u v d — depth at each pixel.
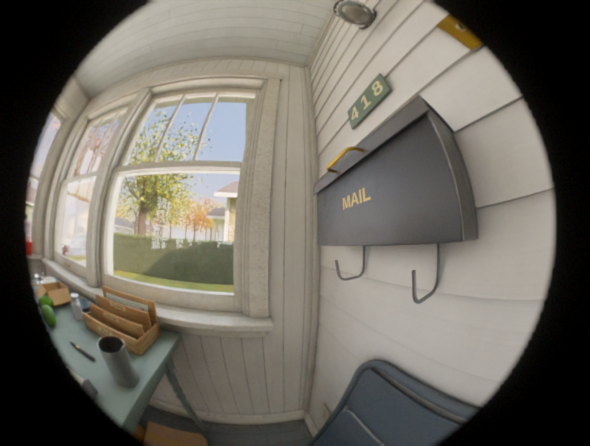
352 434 0.105
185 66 0.535
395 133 0.136
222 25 0.333
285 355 0.505
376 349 0.239
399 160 0.143
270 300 0.526
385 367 0.178
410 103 0.103
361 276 0.344
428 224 0.111
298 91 0.692
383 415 0.103
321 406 0.355
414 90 0.156
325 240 0.328
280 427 0.357
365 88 0.289
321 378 0.427
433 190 0.105
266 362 0.481
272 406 0.434
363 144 0.196
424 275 0.179
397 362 0.175
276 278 0.543
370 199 0.197
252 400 0.422
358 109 0.323
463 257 0.120
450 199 0.087
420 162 0.116
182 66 0.529
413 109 0.102
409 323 0.185
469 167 0.106
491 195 0.078
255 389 0.441
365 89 0.278
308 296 0.563
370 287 0.306
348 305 0.369
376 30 0.154
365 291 0.319
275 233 0.563
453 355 0.081
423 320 0.161
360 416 0.140
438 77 0.098
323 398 0.369
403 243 0.141
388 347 0.212
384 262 0.272
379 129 0.160
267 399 0.442
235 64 0.624
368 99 0.277
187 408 0.234
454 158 0.092
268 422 0.384
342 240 0.264
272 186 0.582
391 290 0.247
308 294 0.564
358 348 0.291
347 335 0.348
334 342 0.406
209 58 0.575
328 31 0.398
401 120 0.123
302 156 0.632
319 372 0.455
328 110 0.514
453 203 0.085
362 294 0.327
